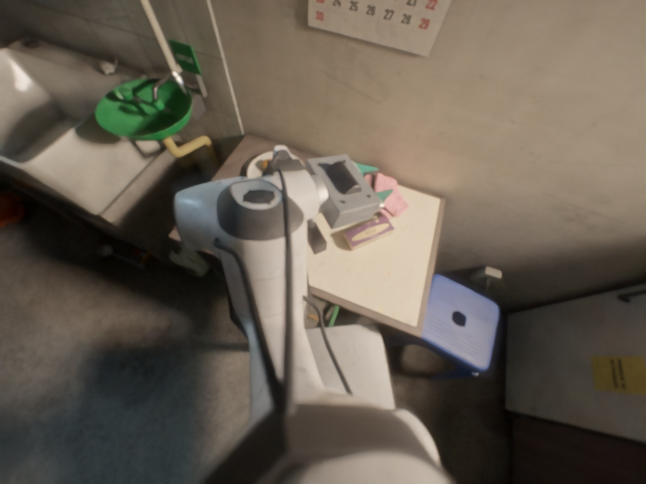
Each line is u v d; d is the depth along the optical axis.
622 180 0.632
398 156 0.821
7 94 0.965
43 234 1.530
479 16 0.479
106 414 1.148
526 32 0.474
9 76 0.955
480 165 0.741
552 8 0.438
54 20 0.859
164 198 1.207
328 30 0.587
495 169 0.734
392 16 0.523
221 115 0.951
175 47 0.687
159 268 1.475
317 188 0.355
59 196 0.856
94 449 1.091
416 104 0.660
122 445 1.102
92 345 1.272
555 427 0.969
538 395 1.082
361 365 0.693
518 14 0.458
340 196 0.367
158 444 1.111
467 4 0.471
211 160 1.244
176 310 1.373
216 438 1.132
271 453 0.074
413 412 1.221
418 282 0.739
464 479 1.117
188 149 0.967
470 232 1.004
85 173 0.840
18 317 1.312
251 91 0.817
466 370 0.962
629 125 0.535
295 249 0.242
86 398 1.171
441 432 1.191
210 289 1.436
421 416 1.215
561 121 0.574
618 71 0.473
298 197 0.325
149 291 1.411
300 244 0.247
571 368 0.990
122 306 1.366
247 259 0.227
